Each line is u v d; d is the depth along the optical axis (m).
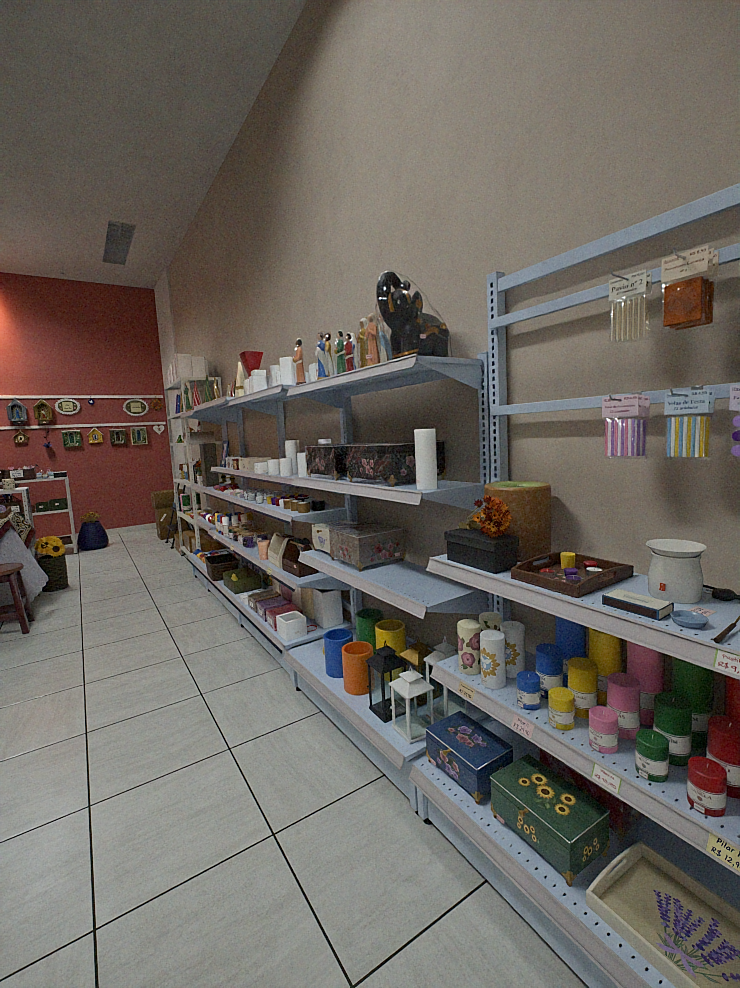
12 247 5.066
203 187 4.065
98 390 6.391
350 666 1.840
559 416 1.395
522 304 1.464
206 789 1.687
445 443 1.835
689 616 0.907
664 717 0.993
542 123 1.342
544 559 1.354
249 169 3.255
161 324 6.477
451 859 1.363
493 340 1.541
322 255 2.508
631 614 0.943
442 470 1.770
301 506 2.378
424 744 1.542
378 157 2.006
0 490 3.925
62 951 1.169
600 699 1.214
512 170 1.444
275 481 2.585
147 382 6.713
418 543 2.052
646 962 0.892
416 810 1.508
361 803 1.586
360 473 1.804
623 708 1.074
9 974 1.125
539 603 1.087
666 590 0.993
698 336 1.069
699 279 0.926
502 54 1.431
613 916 0.948
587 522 1.353
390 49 1.867
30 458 6.031
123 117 3.144
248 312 3.574
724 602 0.979
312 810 1.568
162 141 3.415
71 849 1.464
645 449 1.194
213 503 5.157
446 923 1.188
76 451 6.300
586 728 1.127
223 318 4.131
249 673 2.503
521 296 1.464
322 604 2.486
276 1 2.364
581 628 1.278
